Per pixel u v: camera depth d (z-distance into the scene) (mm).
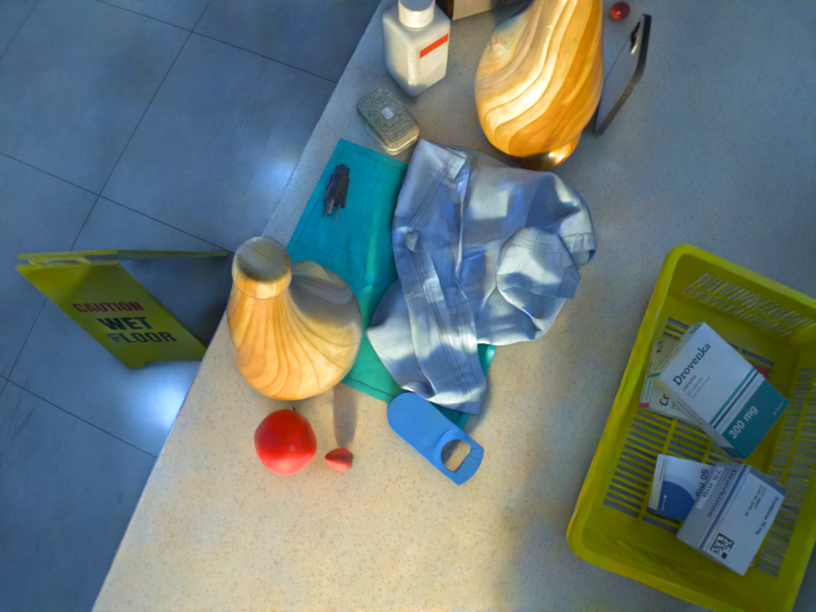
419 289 630
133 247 1702
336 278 517
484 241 647
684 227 666
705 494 572
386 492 614
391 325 618
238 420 629
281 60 1813
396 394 632
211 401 633
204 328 1657
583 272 657
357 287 654
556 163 652
